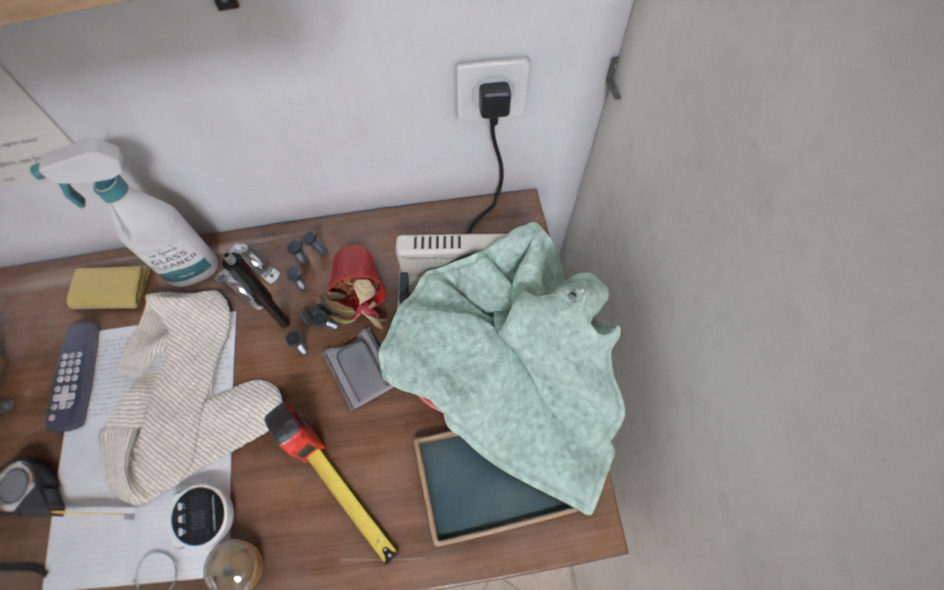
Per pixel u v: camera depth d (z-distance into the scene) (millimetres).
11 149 496
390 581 509
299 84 506
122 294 635
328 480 548
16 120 465
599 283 502
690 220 442
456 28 477
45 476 525
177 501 516
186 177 597
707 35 364
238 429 574
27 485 515
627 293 626
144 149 542
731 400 411
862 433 267
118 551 512
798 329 316
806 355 310
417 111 571
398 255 591
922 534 230
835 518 295
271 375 611
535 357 506
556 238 893
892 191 228
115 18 398
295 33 451
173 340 615
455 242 592
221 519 509
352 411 592
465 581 510
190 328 626
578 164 709
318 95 524
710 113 381
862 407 266
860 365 264
